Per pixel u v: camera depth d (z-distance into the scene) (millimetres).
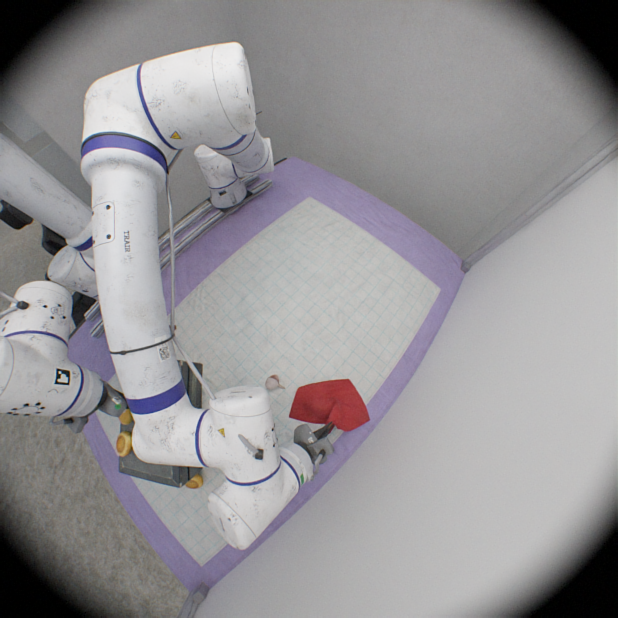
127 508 426
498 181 814
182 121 192
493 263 570
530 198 633
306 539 327
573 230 263
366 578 170
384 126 1051
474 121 688
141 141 183
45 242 602
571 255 246
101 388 265
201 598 310
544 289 281
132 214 198
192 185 1786
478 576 97
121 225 188
